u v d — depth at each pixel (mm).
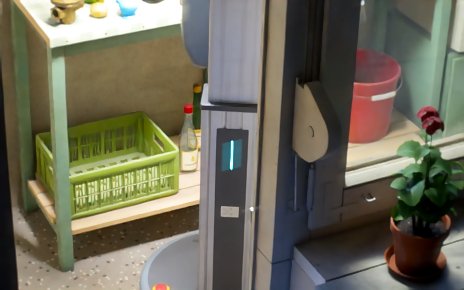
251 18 2855
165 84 4228
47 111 4058
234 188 3083
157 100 4245
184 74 4245
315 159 2288
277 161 2378
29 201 4130
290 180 2416
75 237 4034
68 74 4026
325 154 2251
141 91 4196
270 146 2392
